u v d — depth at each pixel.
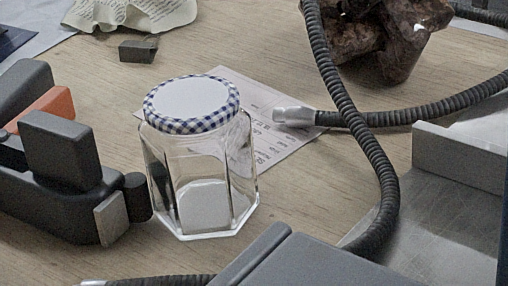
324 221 0.655
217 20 0.925
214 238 0.650
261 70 0.837
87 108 0.808
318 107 0.778
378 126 0.733
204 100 0.615
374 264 0.377
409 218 0.629
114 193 0.639
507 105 0.732
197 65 0.854
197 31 0.909
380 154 0.668
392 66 0.777
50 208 0.644
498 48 0.833
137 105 0.805
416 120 0.728
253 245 0.392
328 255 0.383
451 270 0.584
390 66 0.780
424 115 0.726
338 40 0.756
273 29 0.899
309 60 0.844
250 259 0.385
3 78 0.777
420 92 0.784
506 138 0.695
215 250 0.640
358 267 0.375
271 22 0.912
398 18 0.747
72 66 0.872
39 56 0.894
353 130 0.693
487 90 0.732
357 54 0.763
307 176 0.700
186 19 0.923
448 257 0.594
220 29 0.909
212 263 0.629
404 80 0.802
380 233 0.600
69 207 0.632
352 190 0.682
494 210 0.628
